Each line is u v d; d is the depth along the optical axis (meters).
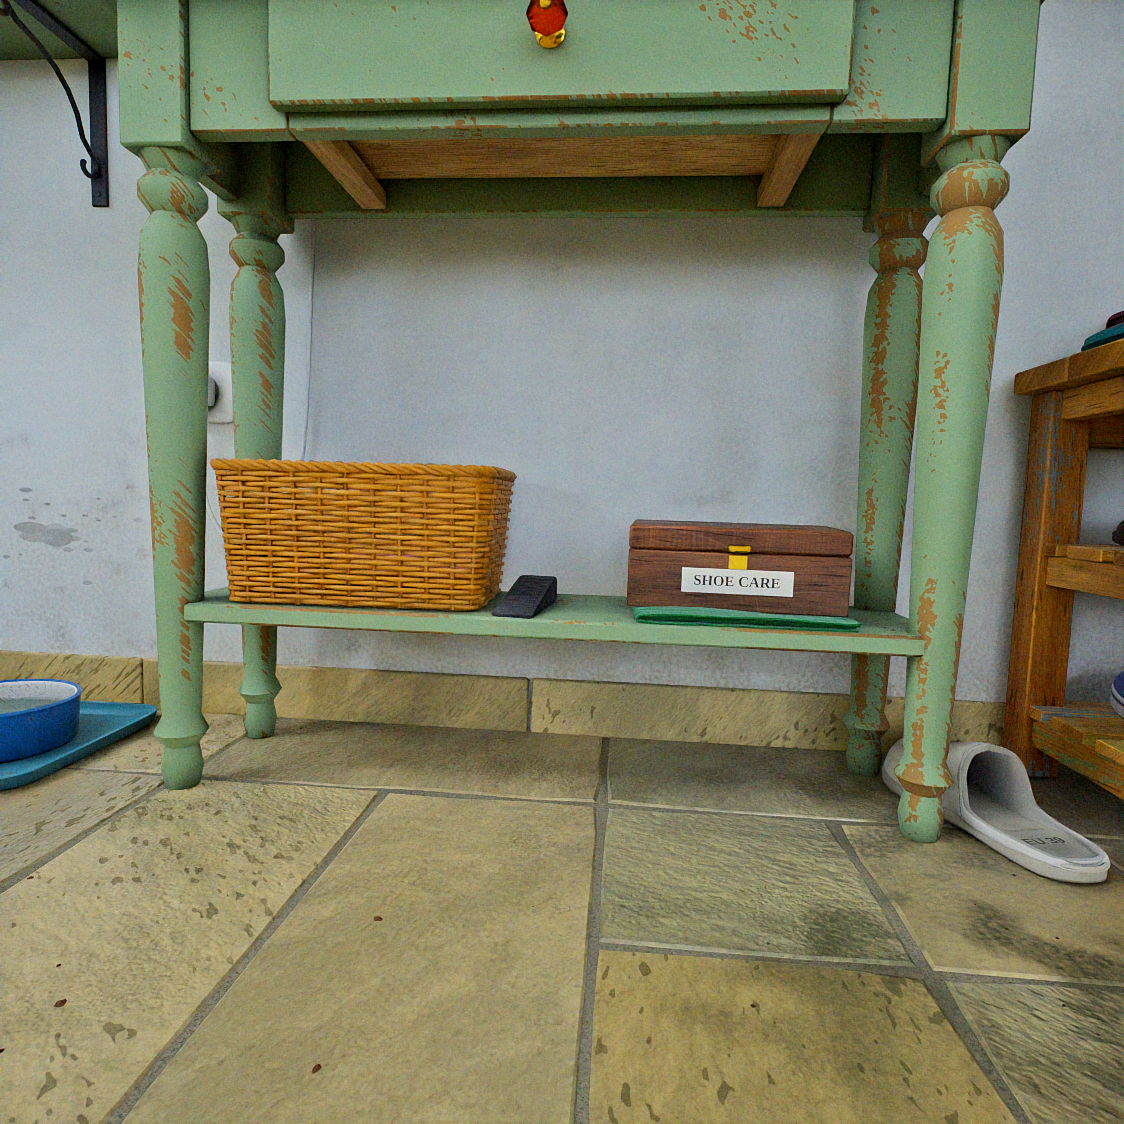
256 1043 0.409
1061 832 0.669
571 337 0.928
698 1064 0.403
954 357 0.629
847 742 0.927
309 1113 0.364
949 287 0.627
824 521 0.918
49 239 0.981
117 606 1.017
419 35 0.630
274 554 0.724
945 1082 0.396
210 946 0.494
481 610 0.737
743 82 0.609
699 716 0.942
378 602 0.723
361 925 0.523
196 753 0.753
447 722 0.974
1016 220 0.868
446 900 0.558
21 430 1.008
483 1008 0.442
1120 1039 0.432
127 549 1.009
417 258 0.937
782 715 0.932
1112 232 0.859
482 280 0.932
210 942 0.498
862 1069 0.403
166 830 0.658
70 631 1.027
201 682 0.753
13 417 1.007
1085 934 0.539
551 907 0.553
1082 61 0.846
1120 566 0.709
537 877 0.596
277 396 0.876
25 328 0.995
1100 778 0.726
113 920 0.520
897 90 0.616
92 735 0.887
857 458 0.908
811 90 0.605
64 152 0.968
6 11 0.809
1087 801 0.789
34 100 0.966
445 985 0.462
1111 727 0.768
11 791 0.730
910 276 0.781
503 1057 0.404
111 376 0.989
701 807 0.743
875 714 0.831
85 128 0.963
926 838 0.676
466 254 0.931
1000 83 0.601
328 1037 0.415
